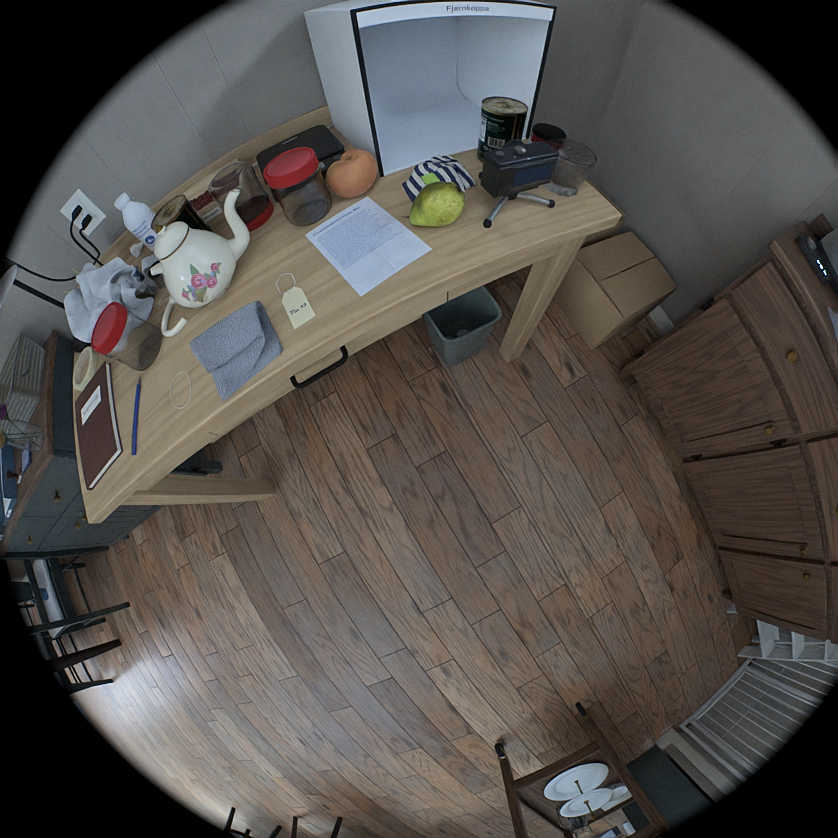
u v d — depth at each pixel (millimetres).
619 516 1075
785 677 560
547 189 457
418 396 1163
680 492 1090
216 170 428
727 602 972
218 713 830
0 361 235
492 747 857
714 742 562
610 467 1113
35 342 340
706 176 609
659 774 591
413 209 399
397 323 528
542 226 436
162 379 381
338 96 368
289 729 848
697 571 1016
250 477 1093
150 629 906
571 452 1125
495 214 422
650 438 1137
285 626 973
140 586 955
